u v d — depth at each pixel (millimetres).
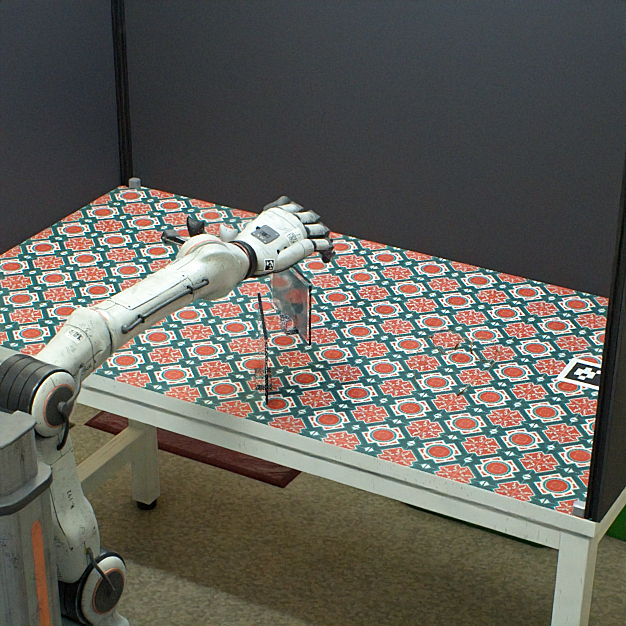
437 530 3884
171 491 3997
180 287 2488
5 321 3000
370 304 3097
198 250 2550
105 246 3285
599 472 2446
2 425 2135
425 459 2632
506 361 2919
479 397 2807
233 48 3279
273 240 2691
